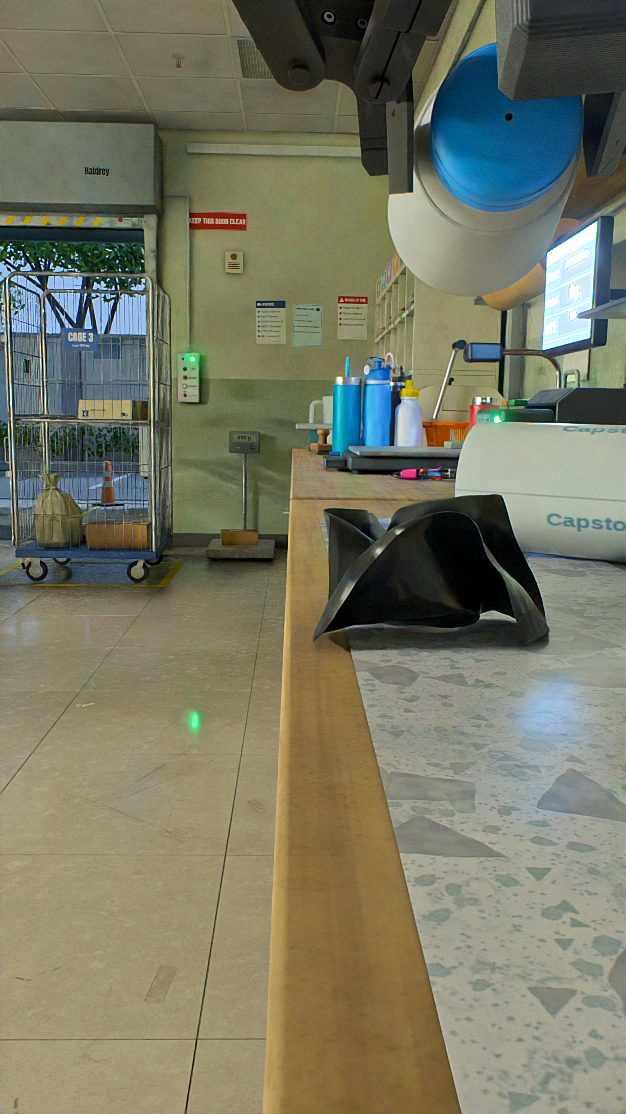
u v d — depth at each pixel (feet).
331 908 0.673
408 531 1.397
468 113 0.737
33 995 4.977
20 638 12.775
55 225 20.286
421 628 1.551
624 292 5.920
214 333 21.052
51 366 49.824
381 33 0.637
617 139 0.751
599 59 0.314
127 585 16.775
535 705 1.144
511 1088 0.489
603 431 2.218
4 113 19.387
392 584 1.454
